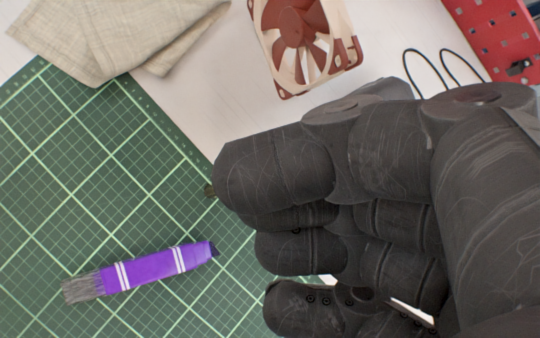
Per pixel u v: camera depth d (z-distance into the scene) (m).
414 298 0.136
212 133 0.400
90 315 0.334
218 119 0.404
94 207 0.343
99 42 0.345
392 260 0.140
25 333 0.306
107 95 0.354
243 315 0.398
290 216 0.131
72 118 0.339
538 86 0.573
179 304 0.371
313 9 0.342
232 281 0.396
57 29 0.334
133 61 0.354
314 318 0.158
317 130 0.097
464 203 0.051
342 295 0.162
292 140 0.099
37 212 0.320
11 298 0.304
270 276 0.415
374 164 0.089
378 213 0.120
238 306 0.397
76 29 0.341
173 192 0.377
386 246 0.143
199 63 0.399
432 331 0.146
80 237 0.336
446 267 0.114
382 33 0.514
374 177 0.090
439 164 0.068
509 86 0.077
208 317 0.382
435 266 0.132
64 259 0.328
